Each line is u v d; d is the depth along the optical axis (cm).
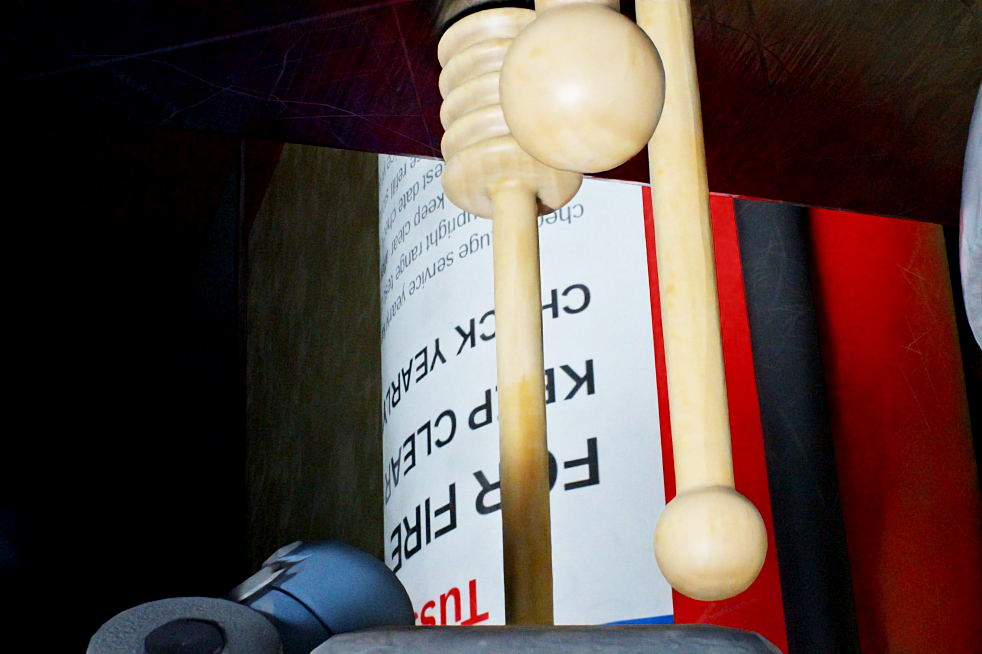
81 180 198.7
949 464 53.1
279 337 170.0
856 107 36.7
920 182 38.8
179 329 223.3
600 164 17.0
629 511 49.7
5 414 238.3
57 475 252.1
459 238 55.0
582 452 50.7
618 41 16.7
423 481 53.6
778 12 34.4
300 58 35.0
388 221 58.7
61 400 235.9
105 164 196.6
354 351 144.5
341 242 151.7
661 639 7.9
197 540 269.3
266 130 36.7
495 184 33.4
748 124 37.1
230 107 36.1
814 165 38.3
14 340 224.0
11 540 267.7
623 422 50.7
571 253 53.0
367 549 135.7
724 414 25.4
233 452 179.4
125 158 195.9
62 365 229.1
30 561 273.5
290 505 159.7
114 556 272.8
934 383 53.8
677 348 25.7
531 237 33.0
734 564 24.4
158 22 34.0
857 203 39.4
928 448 52.5
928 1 34.2
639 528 49.5
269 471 168.7
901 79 36.1
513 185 33.3
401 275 57.0
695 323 25.8
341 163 154.4
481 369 53.1
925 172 38.6
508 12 33.8
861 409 51.6
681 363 25.6
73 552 271.4
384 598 23.0
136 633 21.8
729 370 51.0
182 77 35.3
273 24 34.2
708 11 34.3
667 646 7.9
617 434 50.6
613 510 49.8
